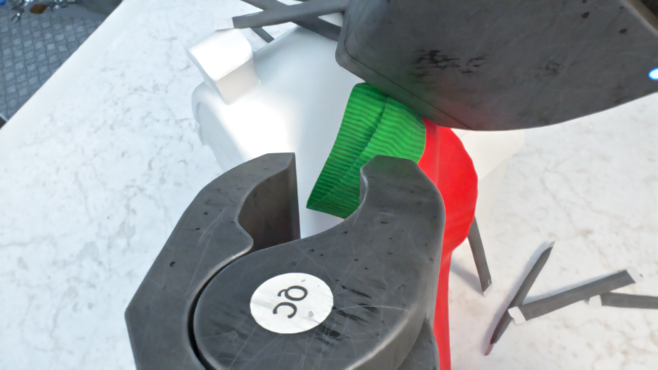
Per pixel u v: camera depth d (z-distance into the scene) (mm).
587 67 131
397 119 188
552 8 116
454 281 369
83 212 460
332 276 105
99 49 612
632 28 116
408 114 191
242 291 102
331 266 108
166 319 95
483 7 120
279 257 112
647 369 317
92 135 521
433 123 207
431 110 178
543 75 137
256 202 149
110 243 435
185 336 91
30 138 532
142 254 423
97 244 436
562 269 363
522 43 128
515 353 333
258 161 175
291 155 183
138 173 479
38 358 381
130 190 468
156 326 94
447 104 166
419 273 105
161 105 533
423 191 142
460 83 150
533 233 383
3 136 541
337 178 210
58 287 416
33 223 461
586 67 131
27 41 2022
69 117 543
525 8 117
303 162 235
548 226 385
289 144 232
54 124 540
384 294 100
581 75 134
